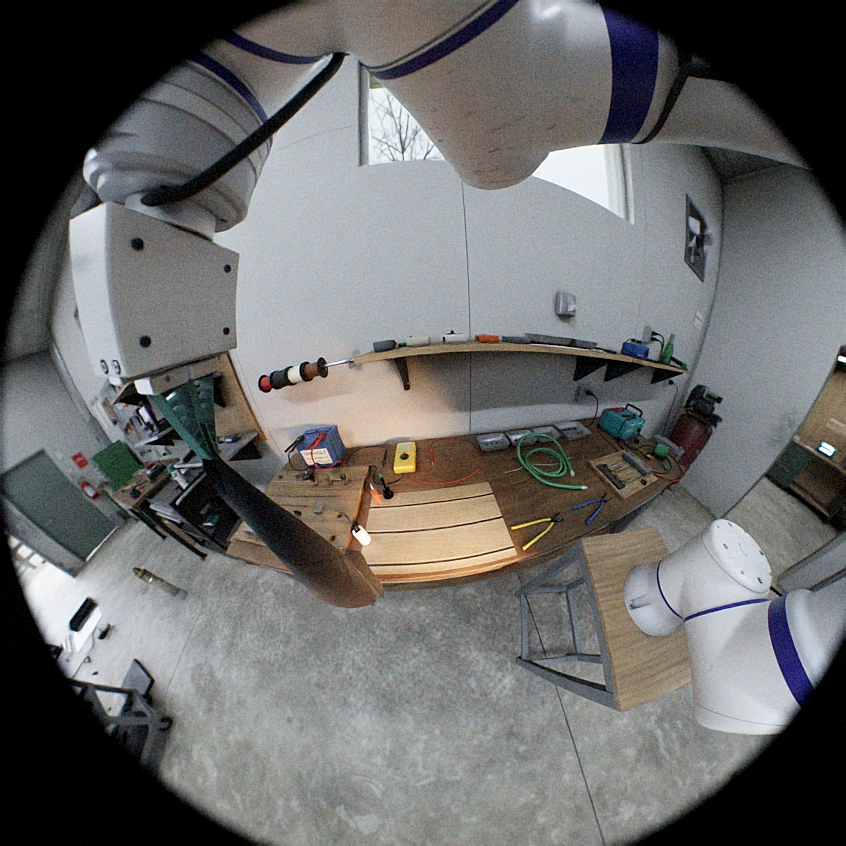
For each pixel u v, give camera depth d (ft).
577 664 1.315
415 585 2.735
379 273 1.699
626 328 2.293
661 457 1.868
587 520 1.466
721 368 1.984
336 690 1.126
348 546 1.415
